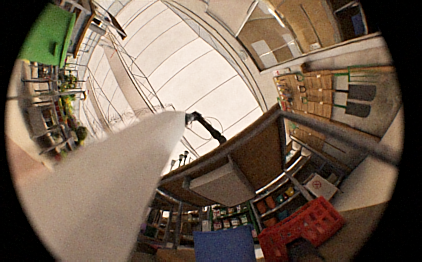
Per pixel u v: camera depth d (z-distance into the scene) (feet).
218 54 8.277
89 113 8.321
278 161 1.738
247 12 1.256
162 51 8.177
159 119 0.663
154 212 3.873
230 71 8.626
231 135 10.060
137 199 0.183
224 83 9.015
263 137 1.417
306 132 2.788
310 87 1.616
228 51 6.300
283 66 2.484
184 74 9.268
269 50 5.702
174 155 11.469
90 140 10.117
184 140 10.317
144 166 0.286
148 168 0.317
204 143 10.554
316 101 1.517
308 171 2.566
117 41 4.359
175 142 0.808
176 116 0.827
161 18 4.690
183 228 3.995
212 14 2.683
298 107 3.061
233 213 3.729
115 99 9.731
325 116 1.245
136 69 8.543
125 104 10.811
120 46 5.201
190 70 9.098
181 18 5.355
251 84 7.290
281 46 4.796
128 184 0.166
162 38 6.953
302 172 2.985
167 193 1.980
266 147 1.510
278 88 4.059
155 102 10.343
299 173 3.137
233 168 1.164
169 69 9.289
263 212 2.707
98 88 6.820
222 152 1.442
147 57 8.065
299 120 0.697
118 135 0.295
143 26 4.673
